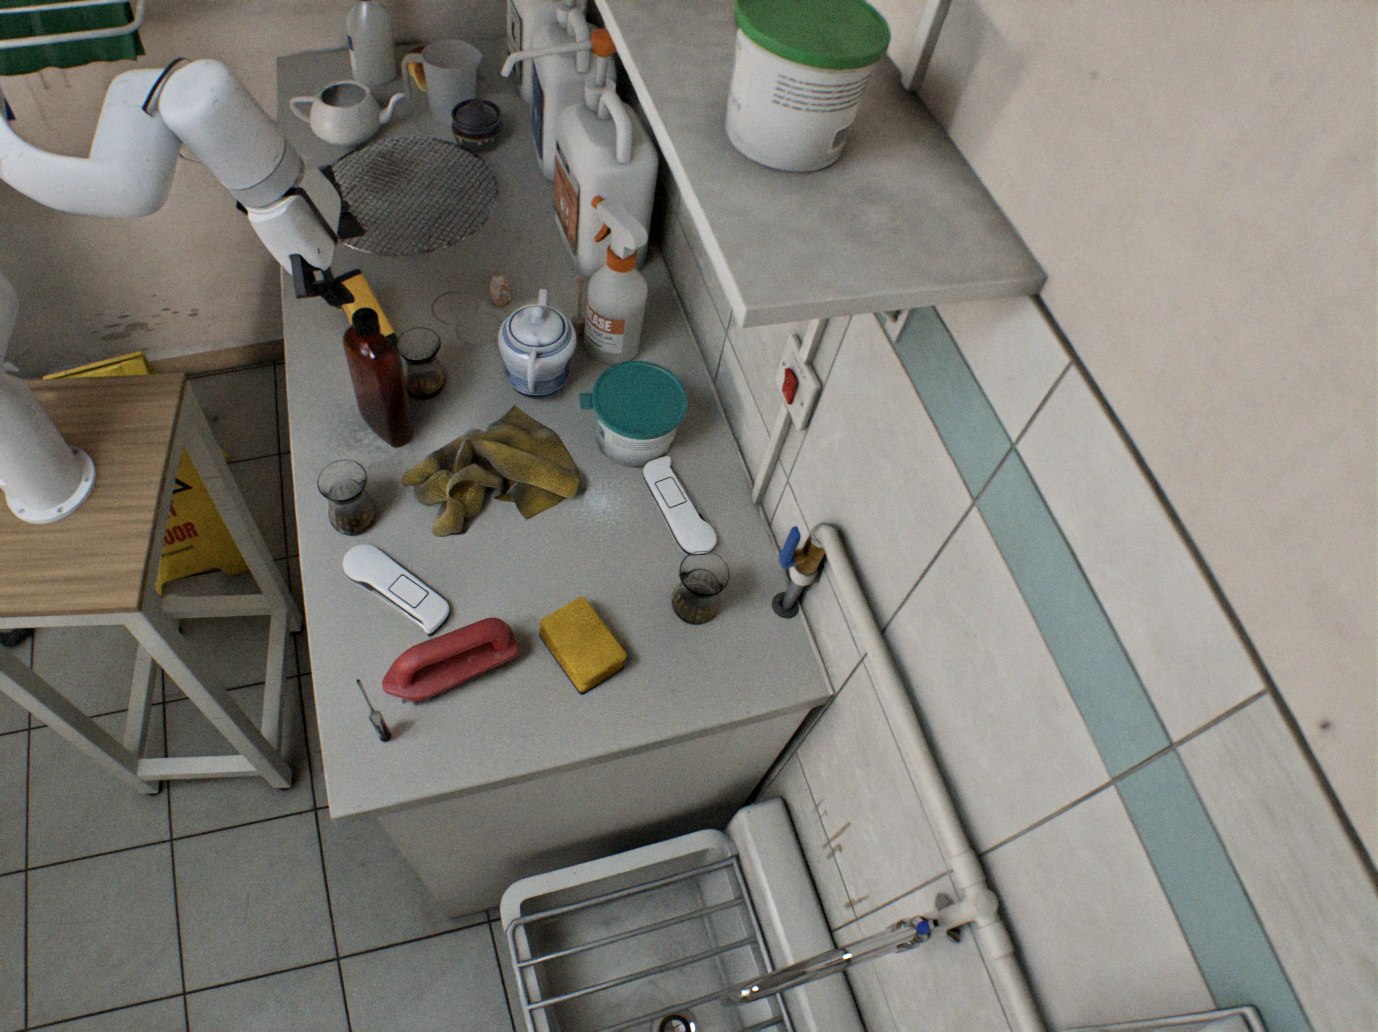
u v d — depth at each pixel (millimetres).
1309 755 474
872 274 597
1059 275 619
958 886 898
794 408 1063
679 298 1444
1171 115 494
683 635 1136
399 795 973
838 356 954
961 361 742
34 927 1524
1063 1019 745
